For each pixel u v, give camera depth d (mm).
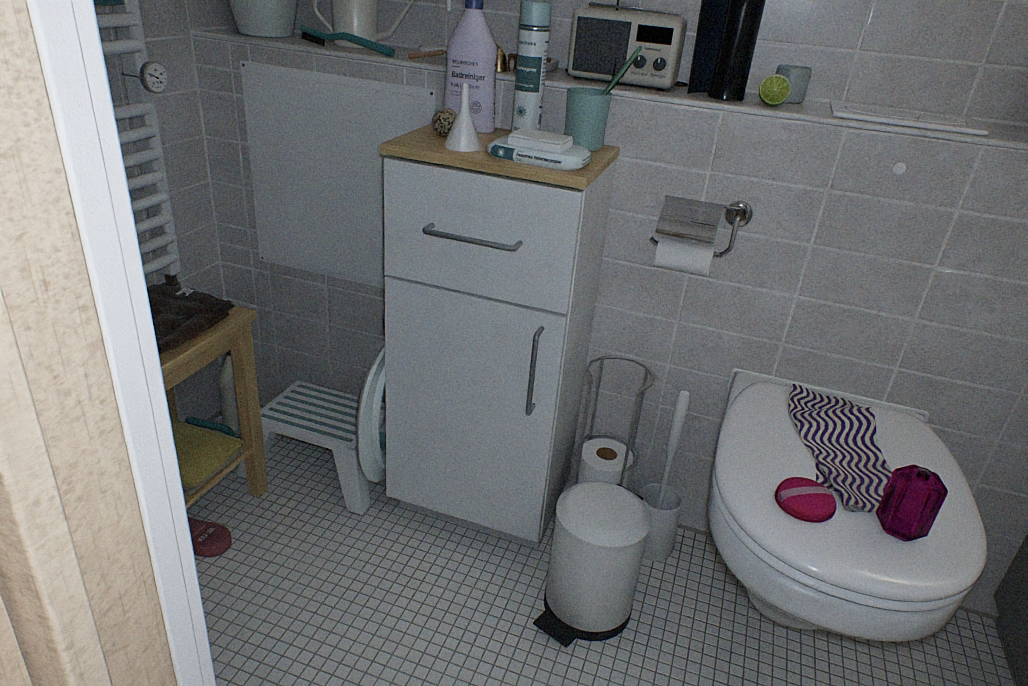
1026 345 1242
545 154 1138
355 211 1560
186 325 1301
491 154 1180
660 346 1469
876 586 890
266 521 1555
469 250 1234
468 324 1300
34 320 230
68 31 220
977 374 1289
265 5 1480
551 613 1376
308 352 1792
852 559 917
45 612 220
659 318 1444
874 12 1272
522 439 1372
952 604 937
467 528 1585
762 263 1329
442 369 1363
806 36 1321
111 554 286
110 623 294
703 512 1608
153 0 1412
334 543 1514
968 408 1320
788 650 1368
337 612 1361
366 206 1545
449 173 1185
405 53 1489
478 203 1191
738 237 1323
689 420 1520
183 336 1277
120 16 1228
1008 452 1330
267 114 1529
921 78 1291
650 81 1309
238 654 1268
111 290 256
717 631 1393
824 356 1366
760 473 1055
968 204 1180
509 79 1337
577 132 1252
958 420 1335
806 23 1312
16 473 197
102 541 280
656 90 1320
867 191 1220
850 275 1287
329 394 1715
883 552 930
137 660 315
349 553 1493
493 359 1315
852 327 1325
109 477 275
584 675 1284
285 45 1457
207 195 1669
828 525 966
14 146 212
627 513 1288
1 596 224
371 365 1420
